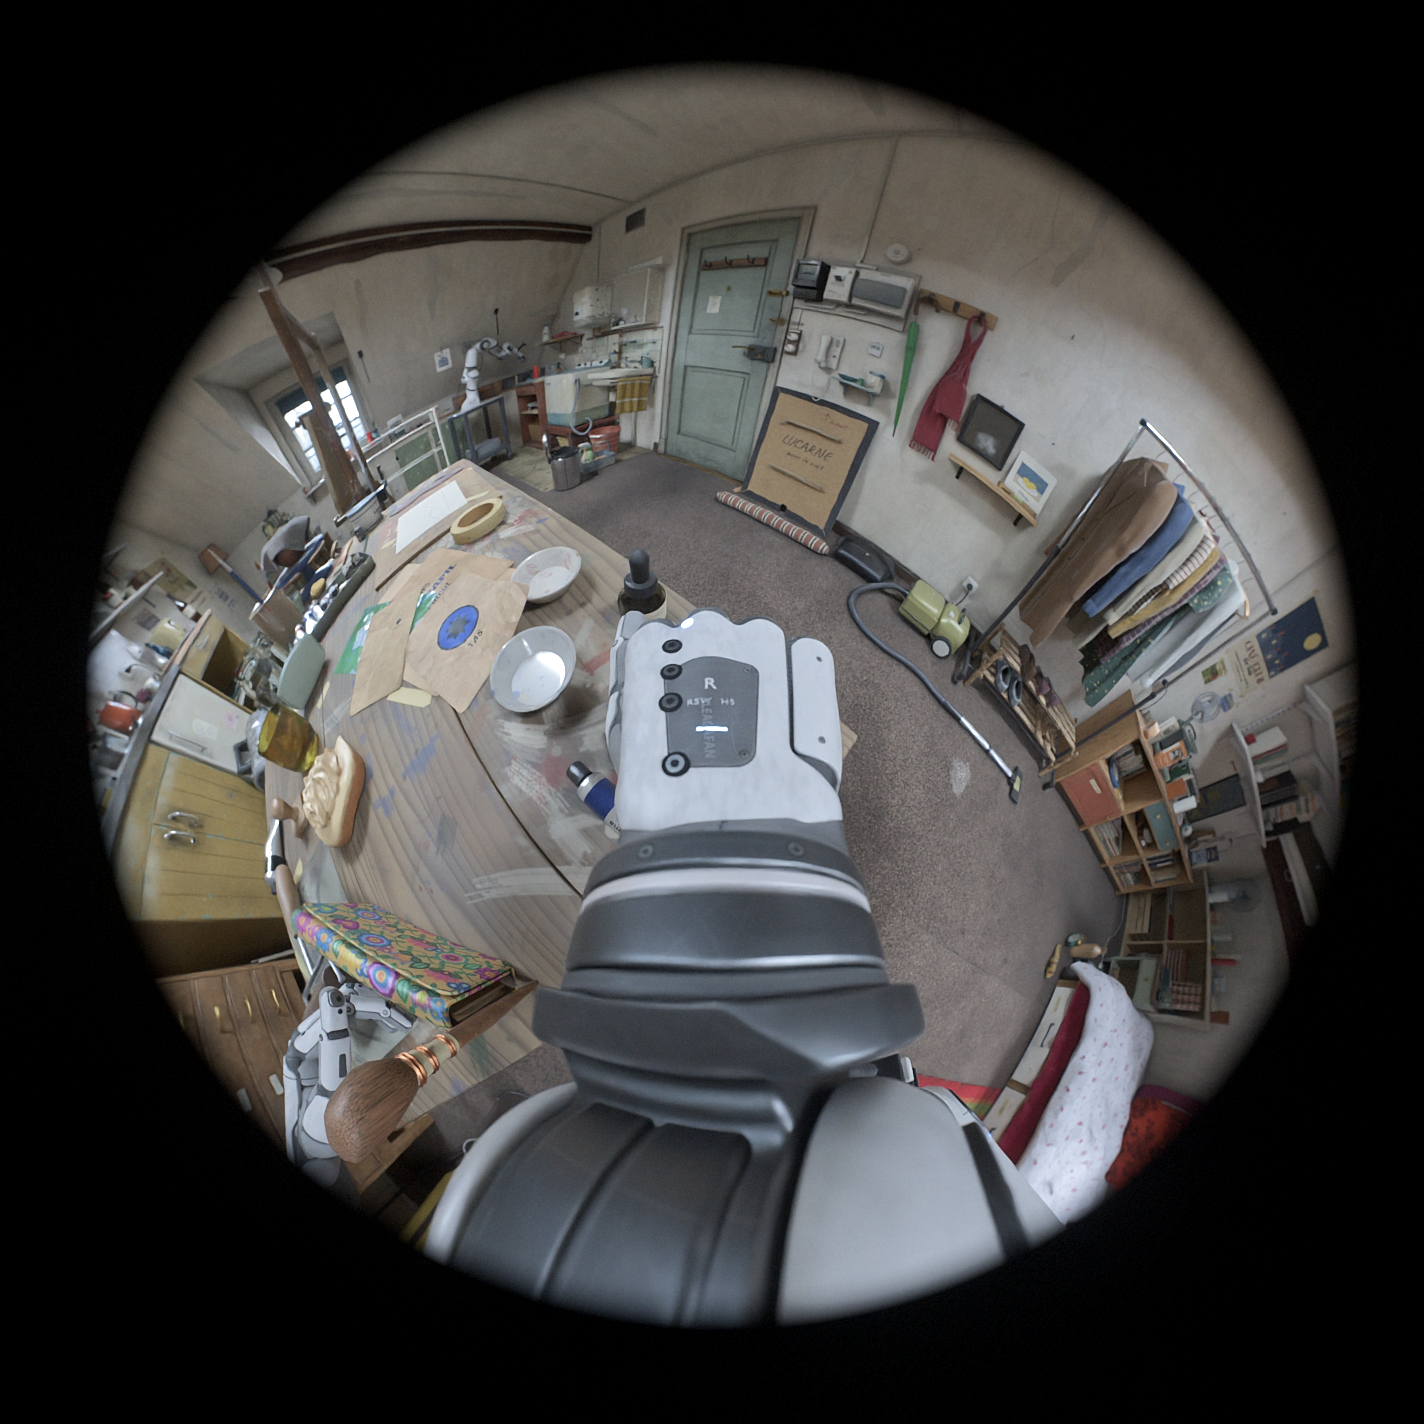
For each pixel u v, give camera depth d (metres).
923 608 1.308
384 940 0.075
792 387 1.161
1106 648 0.596
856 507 1.542
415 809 0.184
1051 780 1.051
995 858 0.919
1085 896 0.742
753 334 0.952
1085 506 0.437
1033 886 0.833
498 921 0.161
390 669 0.236
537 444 2.242
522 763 0.229
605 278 0.717
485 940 0.148
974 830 0.982
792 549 1.591
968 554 1.228
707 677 0.105
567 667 0.261
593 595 0.317
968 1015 0.528
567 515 1.576
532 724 0.245
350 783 0.148
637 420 1.966
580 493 1.714
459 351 0.851
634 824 0.075
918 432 0.936
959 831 0.978
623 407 1.585
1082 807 0.937
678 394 1.578
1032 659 1.047
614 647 0.158
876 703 1.204
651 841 0.050
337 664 0.219
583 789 0.205
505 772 0.222
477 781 0.213
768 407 1.331
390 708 0.220
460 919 0.150
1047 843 0.947
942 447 0.928
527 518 0.383
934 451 0.964
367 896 0.118
